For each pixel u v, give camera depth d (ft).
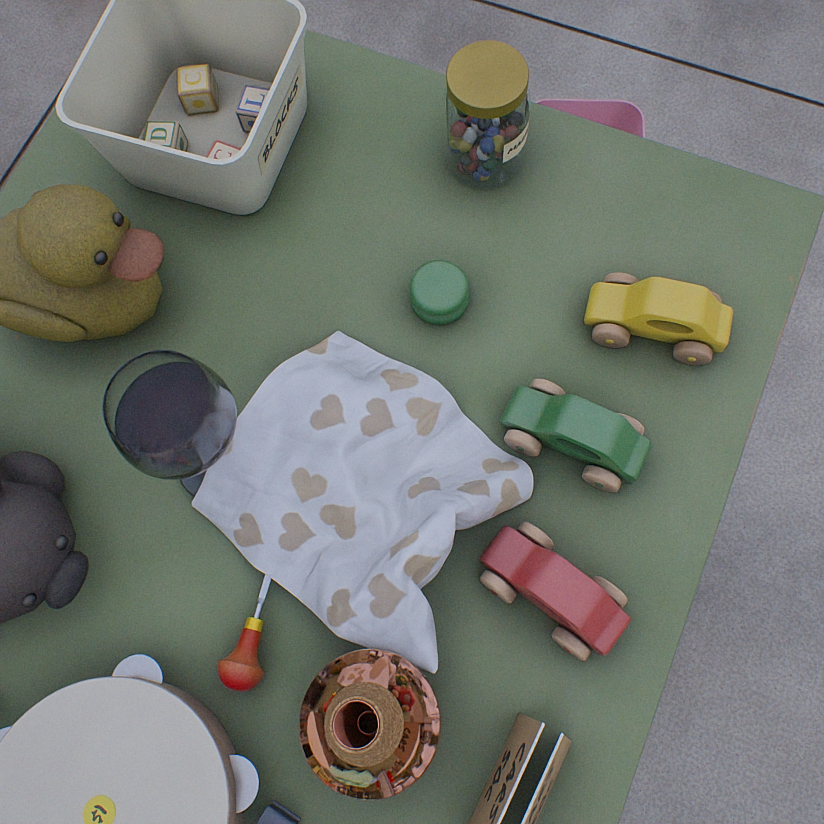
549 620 2.443
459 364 2.702
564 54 6.056
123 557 2.565
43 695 2.452
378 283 2.806
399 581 2.234
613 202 2.853
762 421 5.147
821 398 5.173
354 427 2.475
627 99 5.911
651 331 2.600
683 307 2.503
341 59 3.095
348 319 2.771
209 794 2.200
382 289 2.798
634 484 2.553
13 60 6.298
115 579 2.546
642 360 2.674
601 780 2.306
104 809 2.200
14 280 2.528
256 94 2.914
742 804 4.506
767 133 5.768
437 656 2.272
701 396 2.627
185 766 2.224
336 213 2.896
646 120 5.850
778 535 4.932
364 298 2.791
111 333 2.659
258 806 2.330
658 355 2.676
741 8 6.100
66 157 3.025
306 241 2.869
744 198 2.832
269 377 2.543
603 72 5.991
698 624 4.802
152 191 2.939
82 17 6.390
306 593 2.432
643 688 2.373
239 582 2.524
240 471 2.475
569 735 2.345
